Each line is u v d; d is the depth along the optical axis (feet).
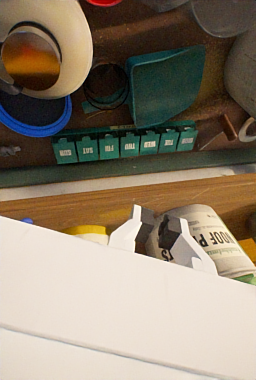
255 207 1.317
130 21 1.396
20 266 0.240
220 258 0.875
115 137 1.923
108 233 1.059
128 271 0.274
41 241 0.273
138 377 0.196
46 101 1.636
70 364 0.189
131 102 1.581
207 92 1.919
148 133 1.874
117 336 0.211
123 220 1.074
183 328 0.236
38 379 0.176
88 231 0.996
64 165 2.109
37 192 1.894
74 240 0.292
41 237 0.278
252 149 2.600
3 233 0.267
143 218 0.417
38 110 1.672
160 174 2.203
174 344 0.220
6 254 0.246
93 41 1.431
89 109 1.495
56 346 0.197
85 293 0.236
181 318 0.244
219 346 0.231
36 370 0.180
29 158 2.004
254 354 0.235
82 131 1.851
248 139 2.337
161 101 1.839
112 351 0.204
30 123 1.745
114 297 0.242
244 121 2.283
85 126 1.890
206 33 1.555
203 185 1.048
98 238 0.986
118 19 1.374
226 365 0.218
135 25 1.419
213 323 0.250
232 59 1.657
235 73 1.642
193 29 1.516
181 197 1.040
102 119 1.877
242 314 0.271
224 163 2.355
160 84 1.753
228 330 0.249
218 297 0.281
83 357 0.196
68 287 0.236
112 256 0.286
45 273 0.241
